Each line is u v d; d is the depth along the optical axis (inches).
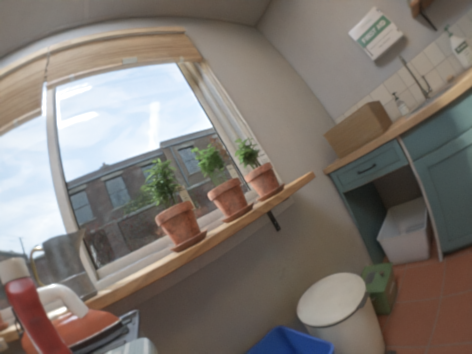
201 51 44.52
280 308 27.28
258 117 42.73
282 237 32.96
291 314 27.56
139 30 34.45
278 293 28.28
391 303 26.08
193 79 43.17
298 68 63.18
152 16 43.30
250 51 55.63
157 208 166.59
